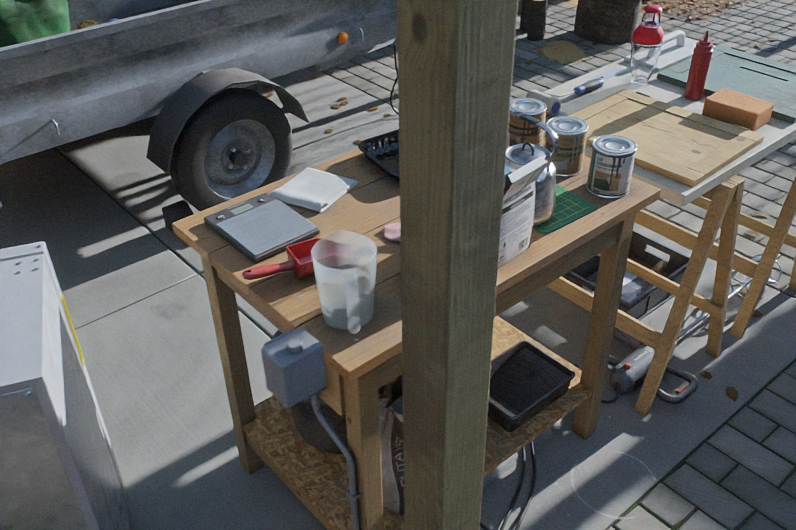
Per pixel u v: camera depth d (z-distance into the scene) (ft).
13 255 5.591
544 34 16.657
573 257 6.115
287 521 7.111
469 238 3.448
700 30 16.879
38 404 4.696
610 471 7.510
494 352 7.891
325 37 11.508
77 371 5.953
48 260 5.737
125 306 9.659
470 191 3.305
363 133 13.280
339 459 6.826
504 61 3.084
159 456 7.737
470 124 3.115
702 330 9.117
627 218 6.345
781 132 7.514
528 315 9.376
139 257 10.464
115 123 9.971
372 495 5.639
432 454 4.237
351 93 14.595
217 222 5.905
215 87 10.006
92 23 12.344
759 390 8.358
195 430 7.999
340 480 6.646
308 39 11.328
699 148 7.176
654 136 7.380
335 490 6.565
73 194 11.793
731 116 7.574
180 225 5.975
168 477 7.530
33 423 4.758
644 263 10.113
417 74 3.092
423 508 4.580
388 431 5.971
